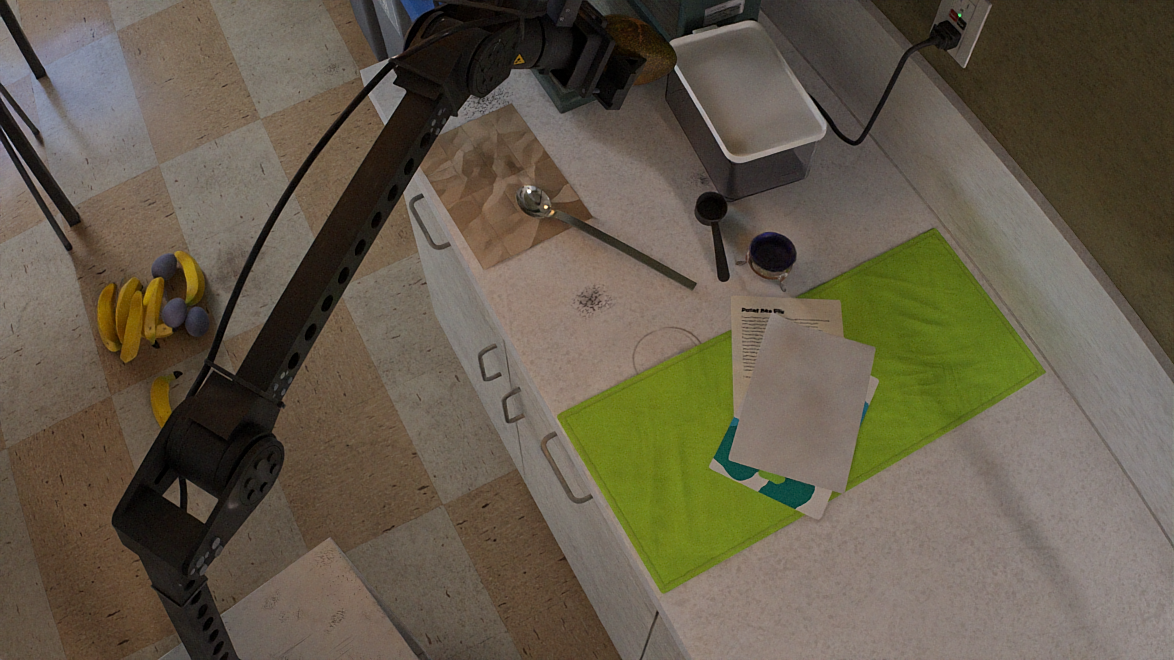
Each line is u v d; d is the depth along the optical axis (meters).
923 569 1.143
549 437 1.357
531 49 0.916
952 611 1.119
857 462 1.203
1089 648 1.093
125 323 2.243
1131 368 1.108
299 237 2.427
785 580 1.139
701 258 1.332
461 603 2.031
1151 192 0.984
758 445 1.211
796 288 1.312
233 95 2.639
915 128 1.319
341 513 2.115
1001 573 1.138
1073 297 1.161
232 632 1.198
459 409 2.224
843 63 1.407
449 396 2.238
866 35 1.322
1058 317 1.206
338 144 2.556
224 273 2.382
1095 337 1.151
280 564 2.062
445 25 0.832
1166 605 1.113
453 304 1.818
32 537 2.075
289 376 0.795
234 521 0.757
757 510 1.176
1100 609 1.114
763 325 1.286
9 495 2.118
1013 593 1.127
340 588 1.226
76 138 2.584
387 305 2.341
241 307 2.339
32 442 2.178
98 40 2.756
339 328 2.314
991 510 1.174
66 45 2.754
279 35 2.739
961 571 1.141
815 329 1.283
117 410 2.218
